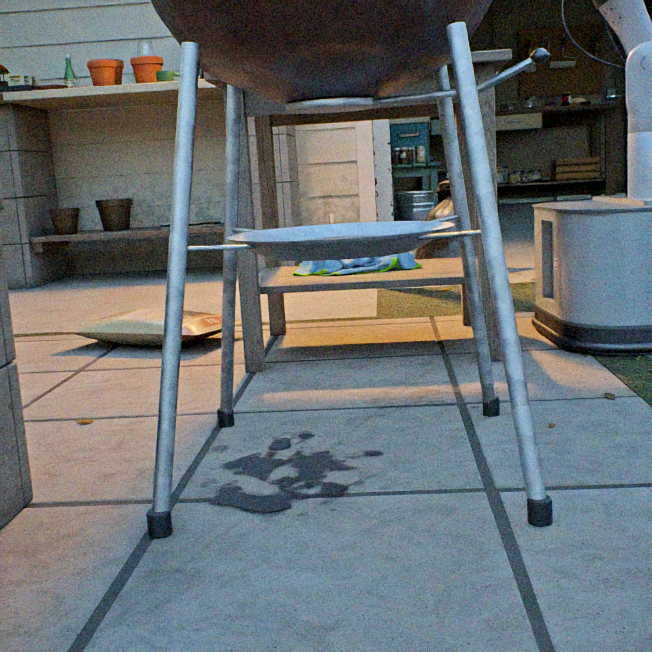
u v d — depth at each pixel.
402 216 5.583
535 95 8.520
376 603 0.827
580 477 1.119
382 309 2.566
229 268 1.364
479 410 1.452
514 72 1.004
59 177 4.098
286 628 0.791
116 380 1.846
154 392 1.717
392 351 1.965
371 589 0.855
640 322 1.762
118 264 4.155
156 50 3.975
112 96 3.533
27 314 2.908
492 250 0.969
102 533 1.036
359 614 0.808
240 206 1.780
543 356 1.826
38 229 3.768
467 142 0.970
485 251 0.976
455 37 0.961
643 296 1.753
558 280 1.888
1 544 1.022
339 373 1.782
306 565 0.916
